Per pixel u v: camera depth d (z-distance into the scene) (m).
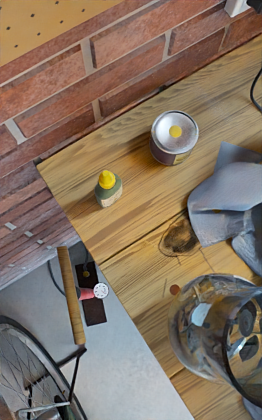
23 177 0.681
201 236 0.631
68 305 0.918
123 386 1.399
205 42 0.628
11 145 0.552
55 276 1.479
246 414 0.576
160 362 0.590
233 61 0.704
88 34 0.437
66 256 0.941
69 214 0.637
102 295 1.389
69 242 1.442
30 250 1.181
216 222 0.637
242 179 0.596
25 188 0.729
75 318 0.907
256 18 0.659
